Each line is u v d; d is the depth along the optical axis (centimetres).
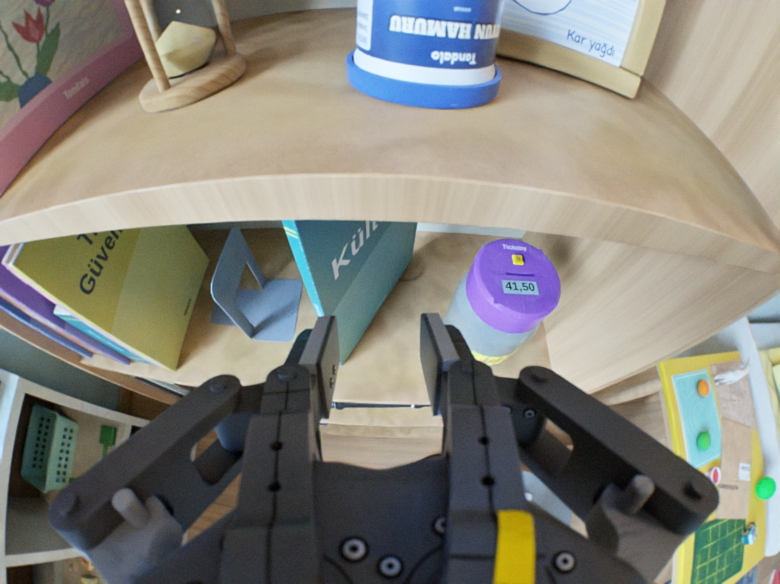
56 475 47.3
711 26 8.6
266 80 11.0
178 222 9.0
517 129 9.1
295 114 9.2
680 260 17.6
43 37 7.5
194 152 8.3
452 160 7.9
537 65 13.5
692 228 7.7
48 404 59.7
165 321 35.2
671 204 7.9
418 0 6.4
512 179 7.6
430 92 8.7
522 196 7.8
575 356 33.0
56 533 35.3
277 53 13.1
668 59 14.2
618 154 9.0
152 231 31.4
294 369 7.9
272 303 42.6
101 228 8.9
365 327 40.0
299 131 8.6
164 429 5.6
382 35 7.8
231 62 10.4
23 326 25.7
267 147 8.2
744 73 7.8
